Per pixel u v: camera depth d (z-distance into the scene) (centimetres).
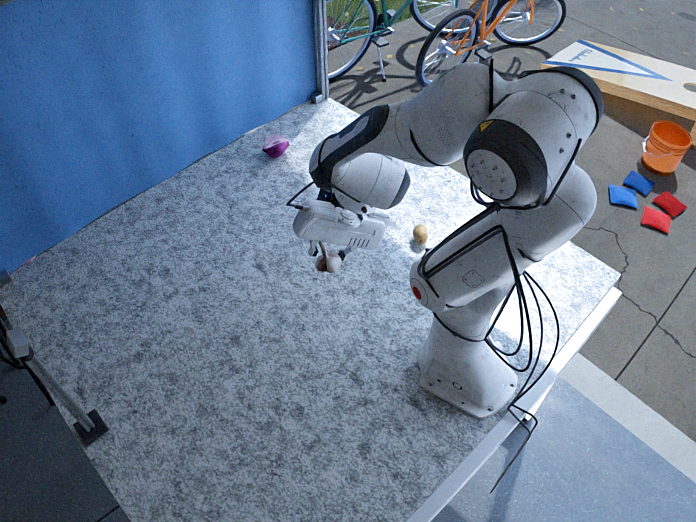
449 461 103.0
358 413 110.0
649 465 181.7
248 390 113.2
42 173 126.4
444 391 112.1
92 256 138.0
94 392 111.8
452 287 84.8
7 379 203.8
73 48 115.3
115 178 145.4
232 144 168.9
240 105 164.5
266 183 156.4
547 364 106.0
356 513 96.3
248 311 126.8
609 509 171.9
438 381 111.0
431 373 113.1
